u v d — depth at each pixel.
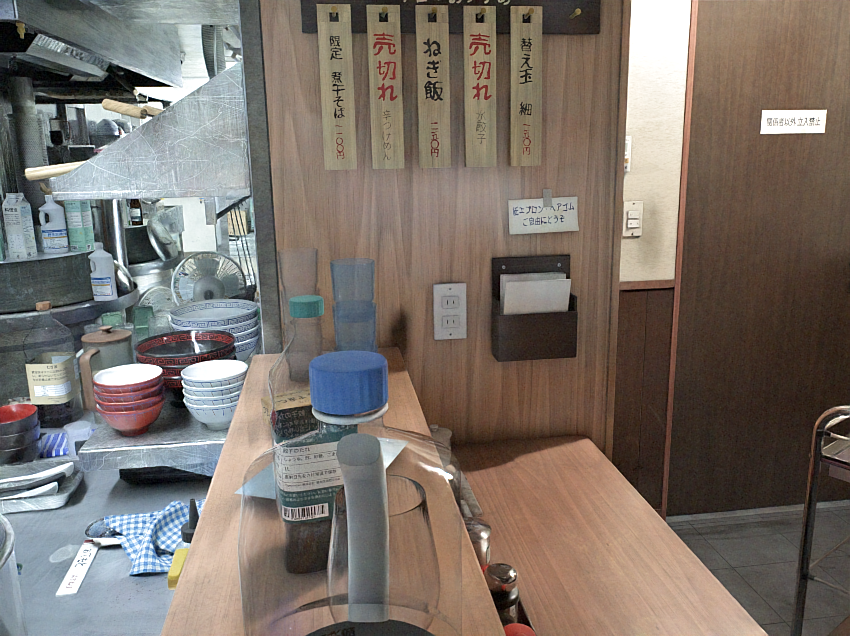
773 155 2.602
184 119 1.386
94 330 3.615
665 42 2.389
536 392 1.600
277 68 1.371
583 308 1.572
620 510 1.293
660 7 2.362
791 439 2.881
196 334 1.626
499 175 1.480
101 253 3.555
